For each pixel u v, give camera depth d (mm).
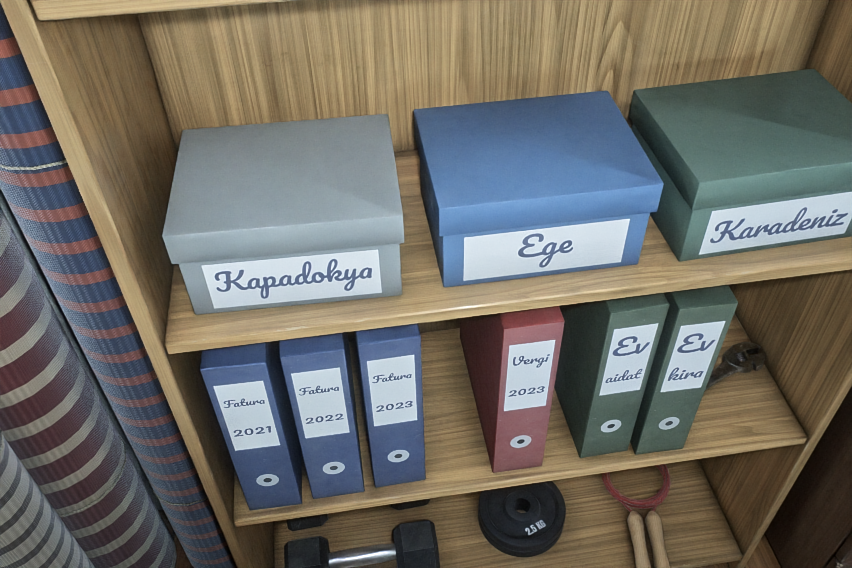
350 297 868
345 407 980
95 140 682
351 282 852
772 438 1180
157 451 1209
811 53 1064
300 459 1153
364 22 937
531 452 1120
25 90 772
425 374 1278
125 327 1016
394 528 1447
